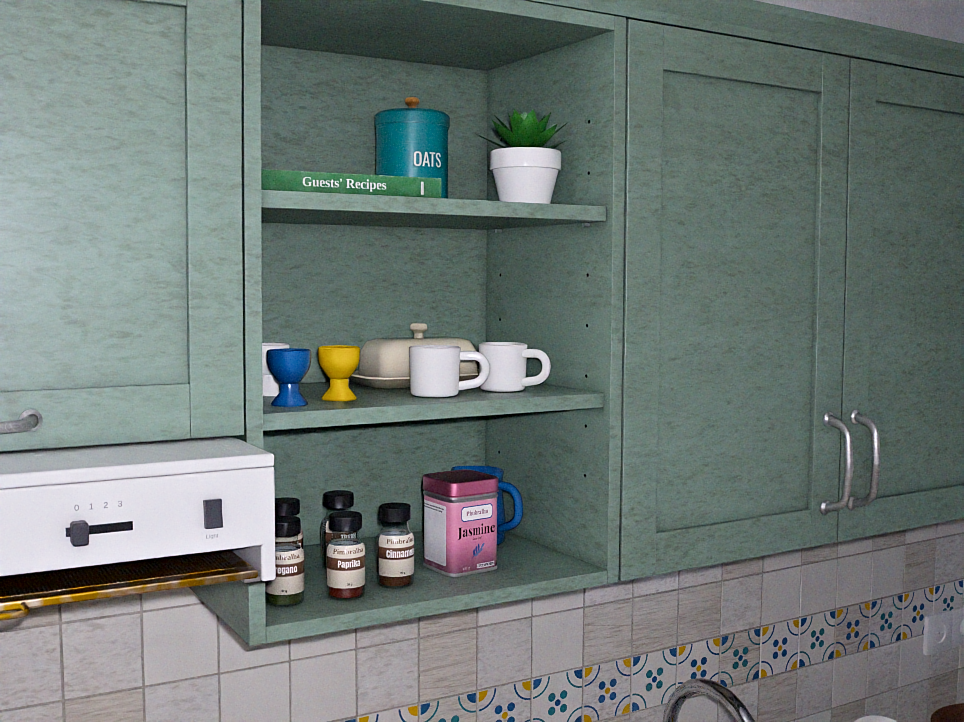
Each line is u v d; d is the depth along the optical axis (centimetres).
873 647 208.1
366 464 147.4
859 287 151.9
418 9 118.0
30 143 95.7
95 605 131.6
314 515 143.9
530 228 144.7
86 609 131.0
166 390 102.7
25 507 86.4
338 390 121.8
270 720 144.4
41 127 96.0
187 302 103.7
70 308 98.4
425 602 119.0
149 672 135.6
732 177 139.2
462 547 129.0
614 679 174.7
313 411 112.1
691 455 138.6
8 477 85.6
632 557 133.6
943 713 206.3
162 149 101.8
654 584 177.9
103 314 100.0
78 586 90.9
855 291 151.5
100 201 99.1
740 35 137.3
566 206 126.8
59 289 97.8
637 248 130.8
